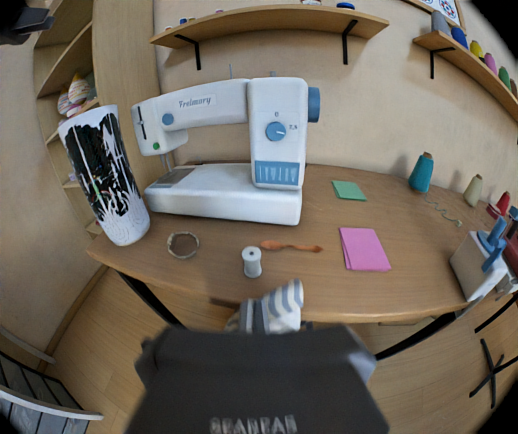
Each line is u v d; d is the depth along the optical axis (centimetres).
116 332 76.1
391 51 28.9
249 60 47.5
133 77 42.6
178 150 78.2
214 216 38.1
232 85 23.9
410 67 29.3
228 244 33.0
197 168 46.7
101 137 21.3
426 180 40.0
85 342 64.6
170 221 40.2
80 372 46.6
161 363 5.1
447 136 37.3
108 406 36.5
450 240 25.8
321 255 29.1
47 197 63.1
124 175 28.6
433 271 21.2
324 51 38.9
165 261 30.2
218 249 32.1
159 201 39.5
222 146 72.6
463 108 25.0
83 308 84.8
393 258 26.0
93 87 57.0
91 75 51.8
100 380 47.9
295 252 30.3
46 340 46.7
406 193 45.0
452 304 14.5
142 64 43.6
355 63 38.1
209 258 30.5
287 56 43.8
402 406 28.7
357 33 28.2
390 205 39.8
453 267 19.3
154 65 49.4
